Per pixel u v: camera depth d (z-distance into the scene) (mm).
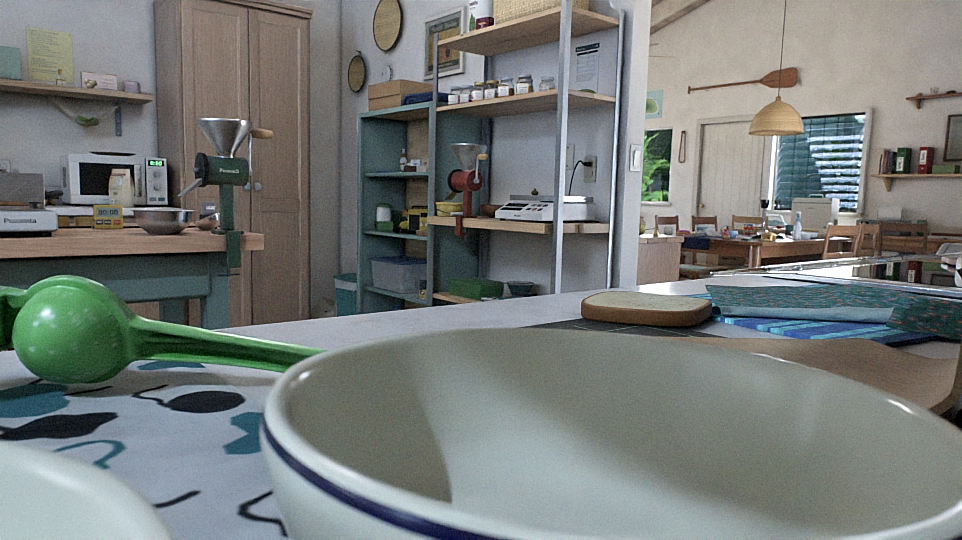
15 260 1561
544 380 235
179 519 212
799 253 5161
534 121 3260
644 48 2835
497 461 221
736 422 209
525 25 2820
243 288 3999
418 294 3776
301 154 4143
